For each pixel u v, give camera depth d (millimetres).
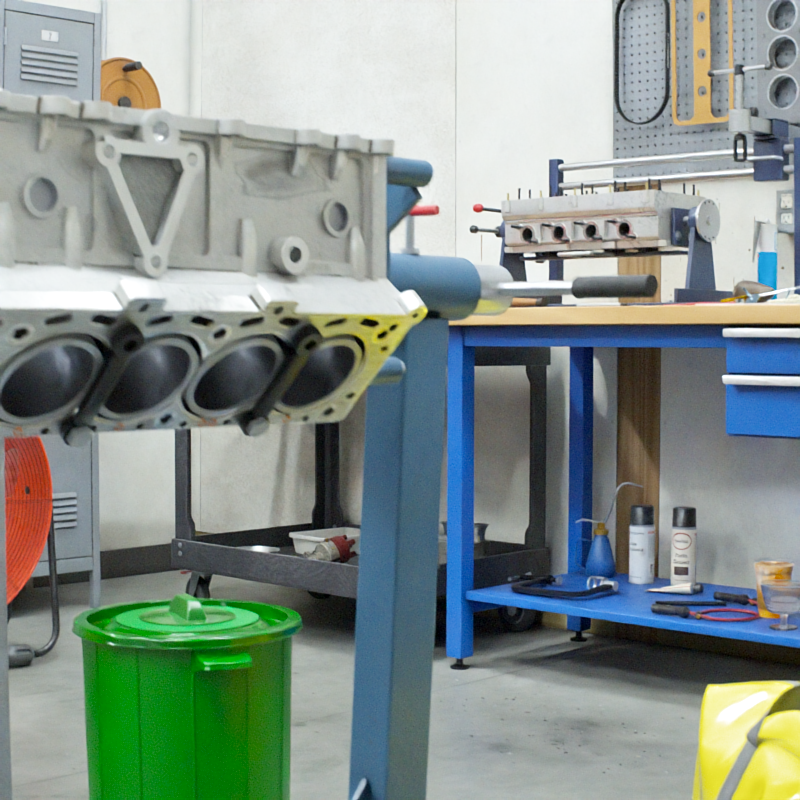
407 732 1687
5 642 2532
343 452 4979
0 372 1167
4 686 2531
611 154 4221
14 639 4172
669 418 4110
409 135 4747
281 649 2173
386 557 1678
